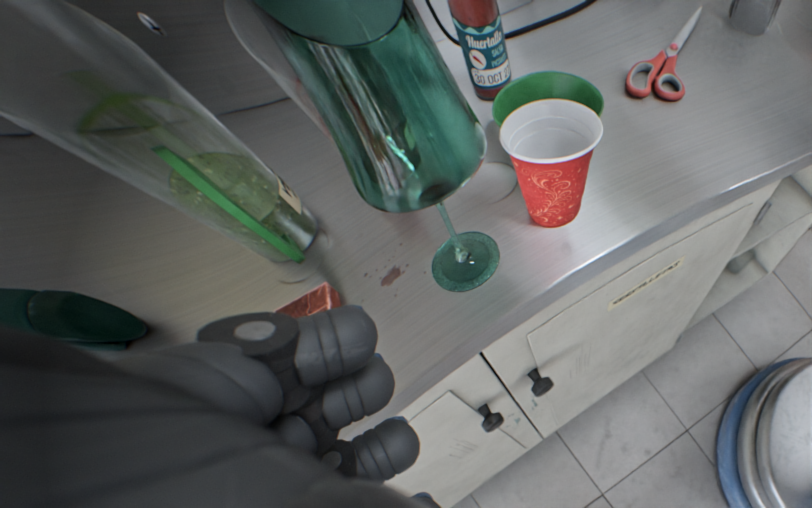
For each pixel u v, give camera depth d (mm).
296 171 353
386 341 331
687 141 398
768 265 1247
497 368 466
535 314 383
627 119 398
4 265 312
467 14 305
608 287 464
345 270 339
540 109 271
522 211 363
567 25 422
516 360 485
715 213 460
